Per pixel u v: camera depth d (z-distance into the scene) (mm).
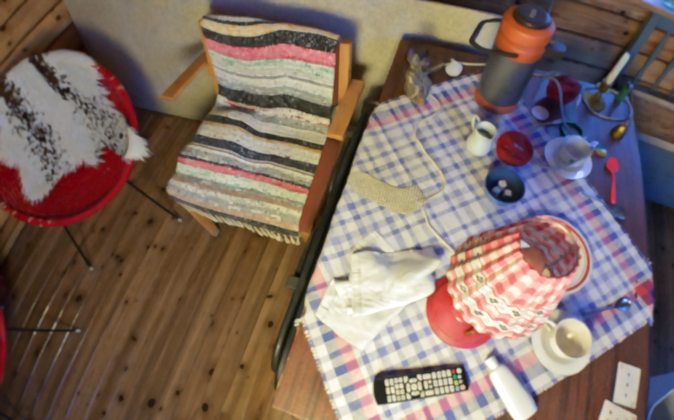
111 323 1486
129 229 1699
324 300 777
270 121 1320
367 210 880
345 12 1260
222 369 1396
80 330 1461
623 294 758
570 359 692
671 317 1407
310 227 1220
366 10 1231
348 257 824
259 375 1383
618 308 742
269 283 1557
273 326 1471
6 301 1532
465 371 692
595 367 691
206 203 1224
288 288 961
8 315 1499
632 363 688
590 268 774
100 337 1457
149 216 1729
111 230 1699
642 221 841
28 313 1506
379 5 1202
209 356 1420
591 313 738
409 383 679
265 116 1331
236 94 1356
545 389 678
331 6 1257
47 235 1696
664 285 1478
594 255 805
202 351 1429
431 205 881
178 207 1748
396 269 781
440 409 672
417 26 1219
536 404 667
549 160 914
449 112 1018
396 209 876
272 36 1118
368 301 754
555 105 1025
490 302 469
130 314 1504
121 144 1417
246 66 1237
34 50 1529
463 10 1126
